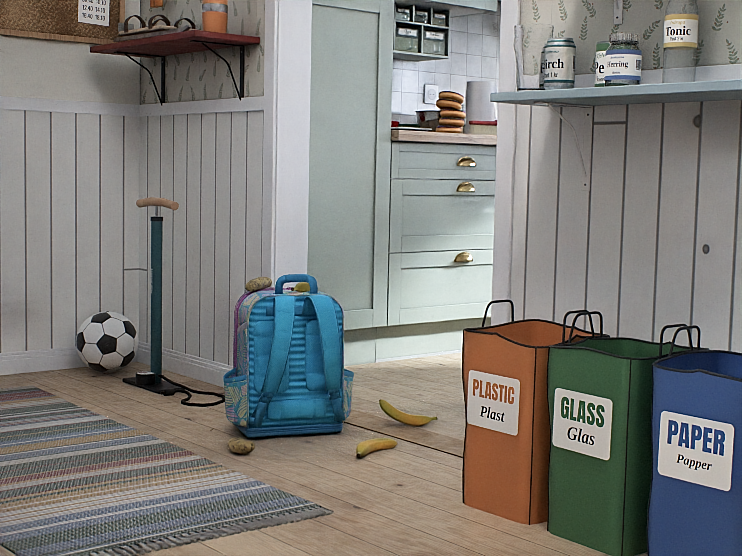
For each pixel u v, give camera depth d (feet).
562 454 7.466
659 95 7.167
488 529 7.657
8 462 9.041
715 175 7.574
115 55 13.482
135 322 13.953
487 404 7.943
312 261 13.283
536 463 7.736
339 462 9.338
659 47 7.878
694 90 6.841
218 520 7.666
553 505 7.566
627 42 7.419
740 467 6.440
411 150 14.104
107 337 12.740
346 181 13.511
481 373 7.982
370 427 10.589
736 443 6.445
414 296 14.379
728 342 7.549
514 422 7.752
